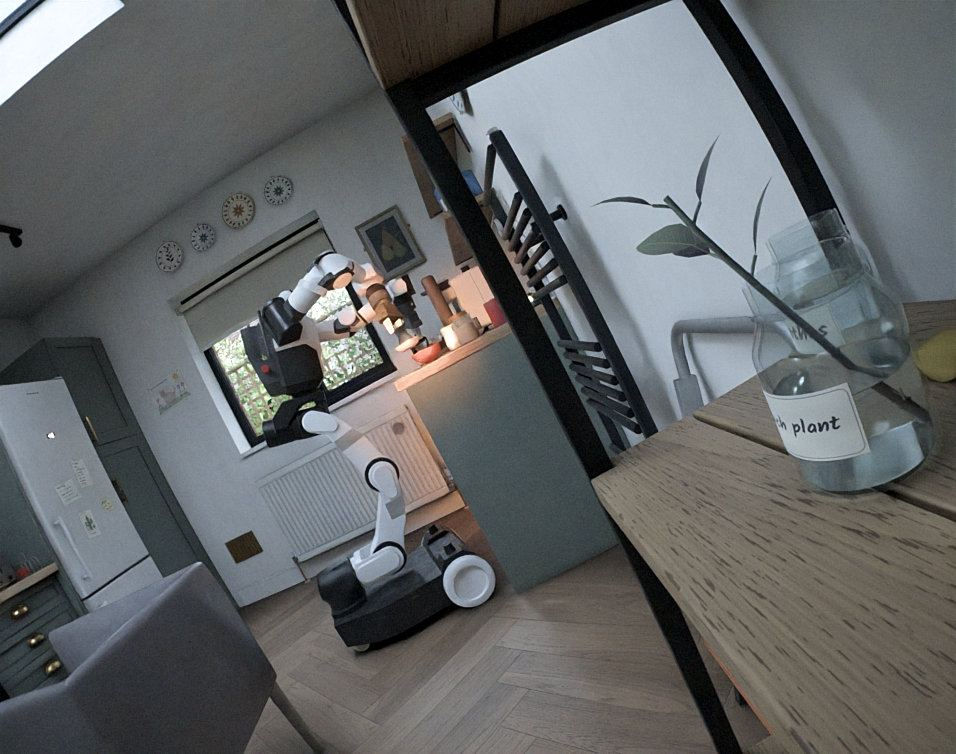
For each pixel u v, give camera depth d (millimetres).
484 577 1955
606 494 329
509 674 1416
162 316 3320
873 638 117
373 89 3181
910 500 161
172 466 3360
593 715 1092
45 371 2756
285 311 1913
